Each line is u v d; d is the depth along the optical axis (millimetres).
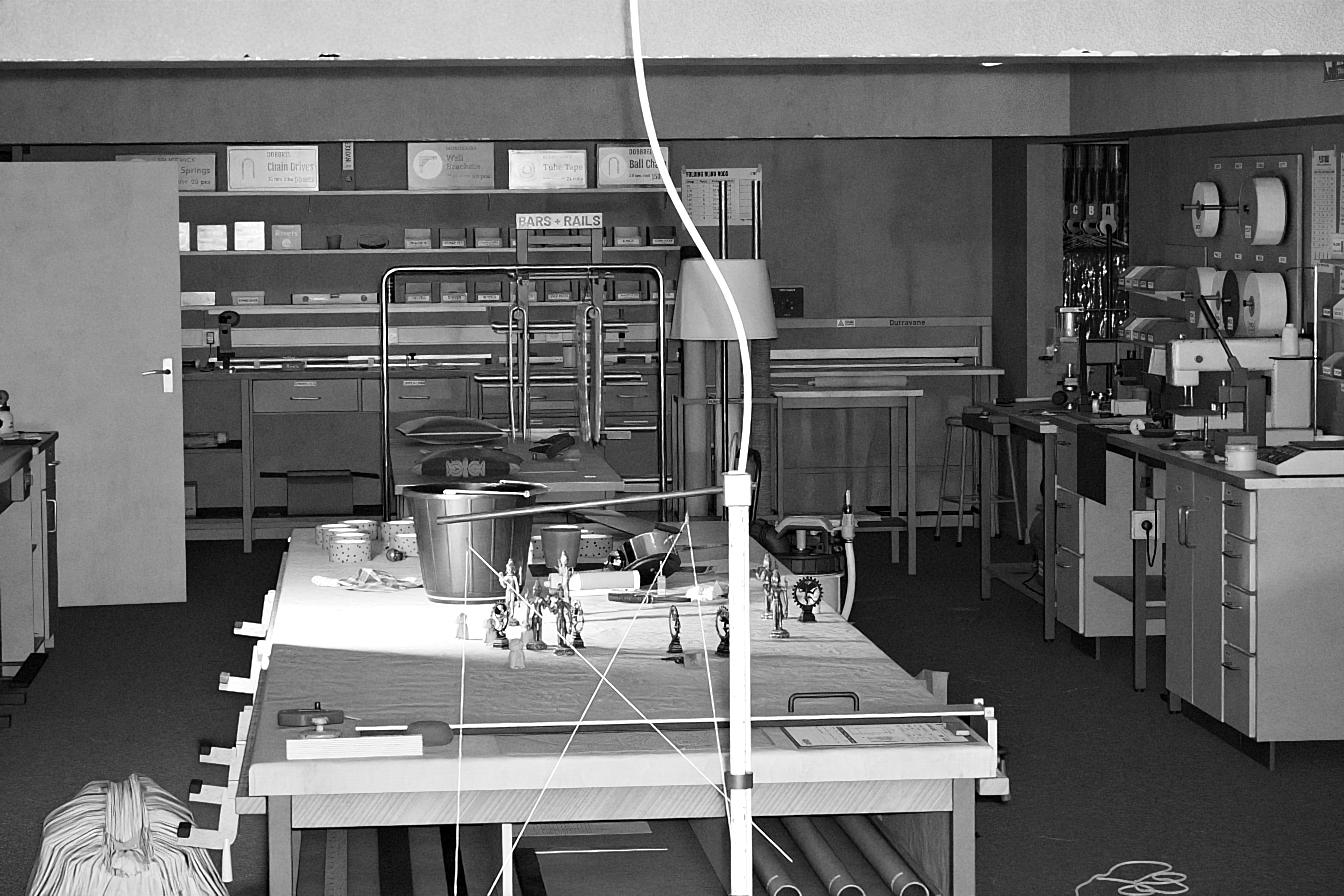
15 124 13627
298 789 5844
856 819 6599
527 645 7254
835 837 6681
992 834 9522
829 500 18046
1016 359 17415
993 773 5956
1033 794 10140
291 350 17724
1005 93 13991
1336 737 10531
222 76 13690
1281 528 10467
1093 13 5249
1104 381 20479
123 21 5113
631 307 17873
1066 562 13202
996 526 17463
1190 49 5267
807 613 7648
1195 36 5267
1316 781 10318
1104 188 20120
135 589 14950
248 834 9618
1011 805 9963
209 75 13685
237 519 17094
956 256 18015
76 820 6485
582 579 8234
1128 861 9126
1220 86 11580
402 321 17767
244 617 14509
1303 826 9600
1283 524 10467
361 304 17532
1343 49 5290
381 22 5149
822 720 6185
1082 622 12988
